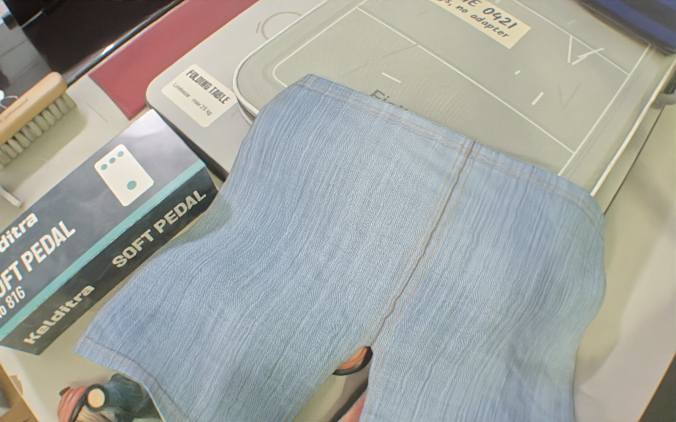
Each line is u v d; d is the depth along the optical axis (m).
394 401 0.378
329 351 0.387
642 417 0.769
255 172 0.469
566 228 0.407
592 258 0.430
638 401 0.419
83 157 0.546
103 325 0.387
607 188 0.476
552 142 0.446
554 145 0.445
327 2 0.534
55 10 0.685
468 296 0.387
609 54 0.500
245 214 0.469
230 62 0.550
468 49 0.498
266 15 0.584
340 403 0.428
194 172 0.448
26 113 0.519
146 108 0.575
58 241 0.418
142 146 0.462
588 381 0.430
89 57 0.635
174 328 0.395
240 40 0.566
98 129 0.563
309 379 0.385
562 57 0.495
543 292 0.391
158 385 0.356
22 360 0.439
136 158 0.456
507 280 0.385
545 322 0.400
